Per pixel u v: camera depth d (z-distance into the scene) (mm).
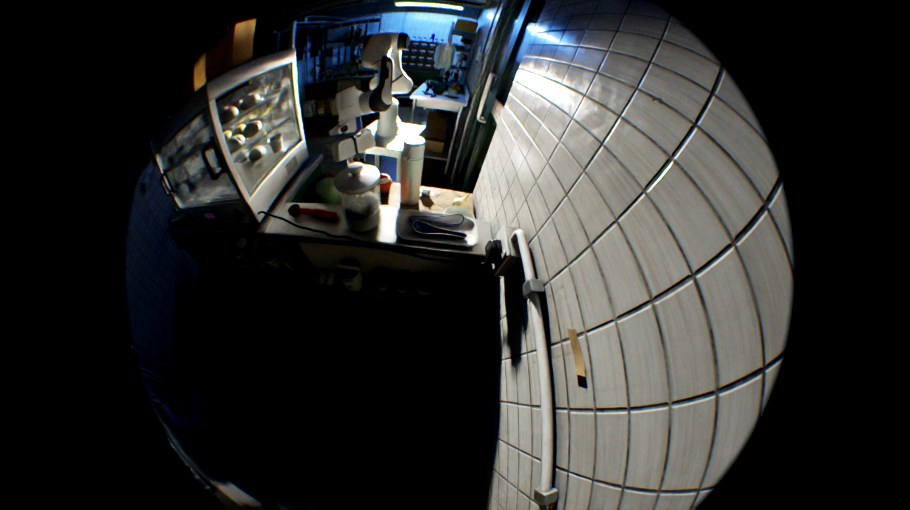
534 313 303
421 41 2214
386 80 493
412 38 2251
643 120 118
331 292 969
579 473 139
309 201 631
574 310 244
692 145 70
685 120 66
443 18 1853
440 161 2261
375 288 785
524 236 379
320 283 721
